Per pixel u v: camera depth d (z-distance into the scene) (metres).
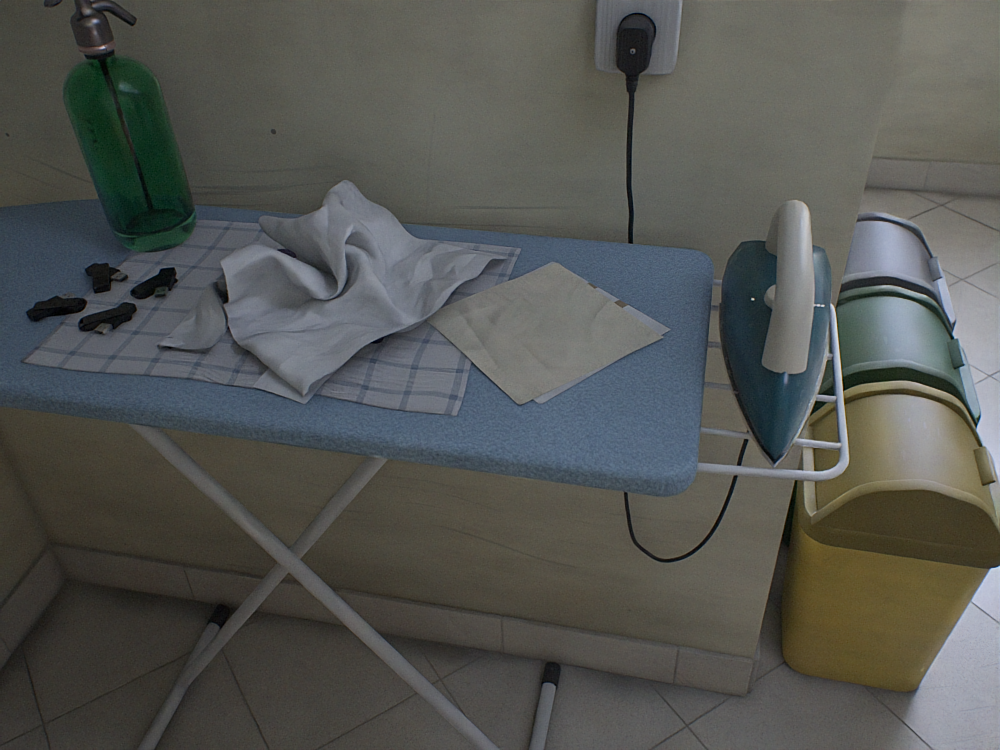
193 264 1.070
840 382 0.903
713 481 1.323
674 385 0.877
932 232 2.766
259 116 1.123
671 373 0.891
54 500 1.706
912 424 1.400
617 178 1.069
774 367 0.812
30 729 1.598
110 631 1.746
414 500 1.490
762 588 1.436
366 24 1.023
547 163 1.077
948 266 2.622
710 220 1.076
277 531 1.619
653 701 1.599
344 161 1.135
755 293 0.898
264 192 1.189
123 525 1.708
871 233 1.832
